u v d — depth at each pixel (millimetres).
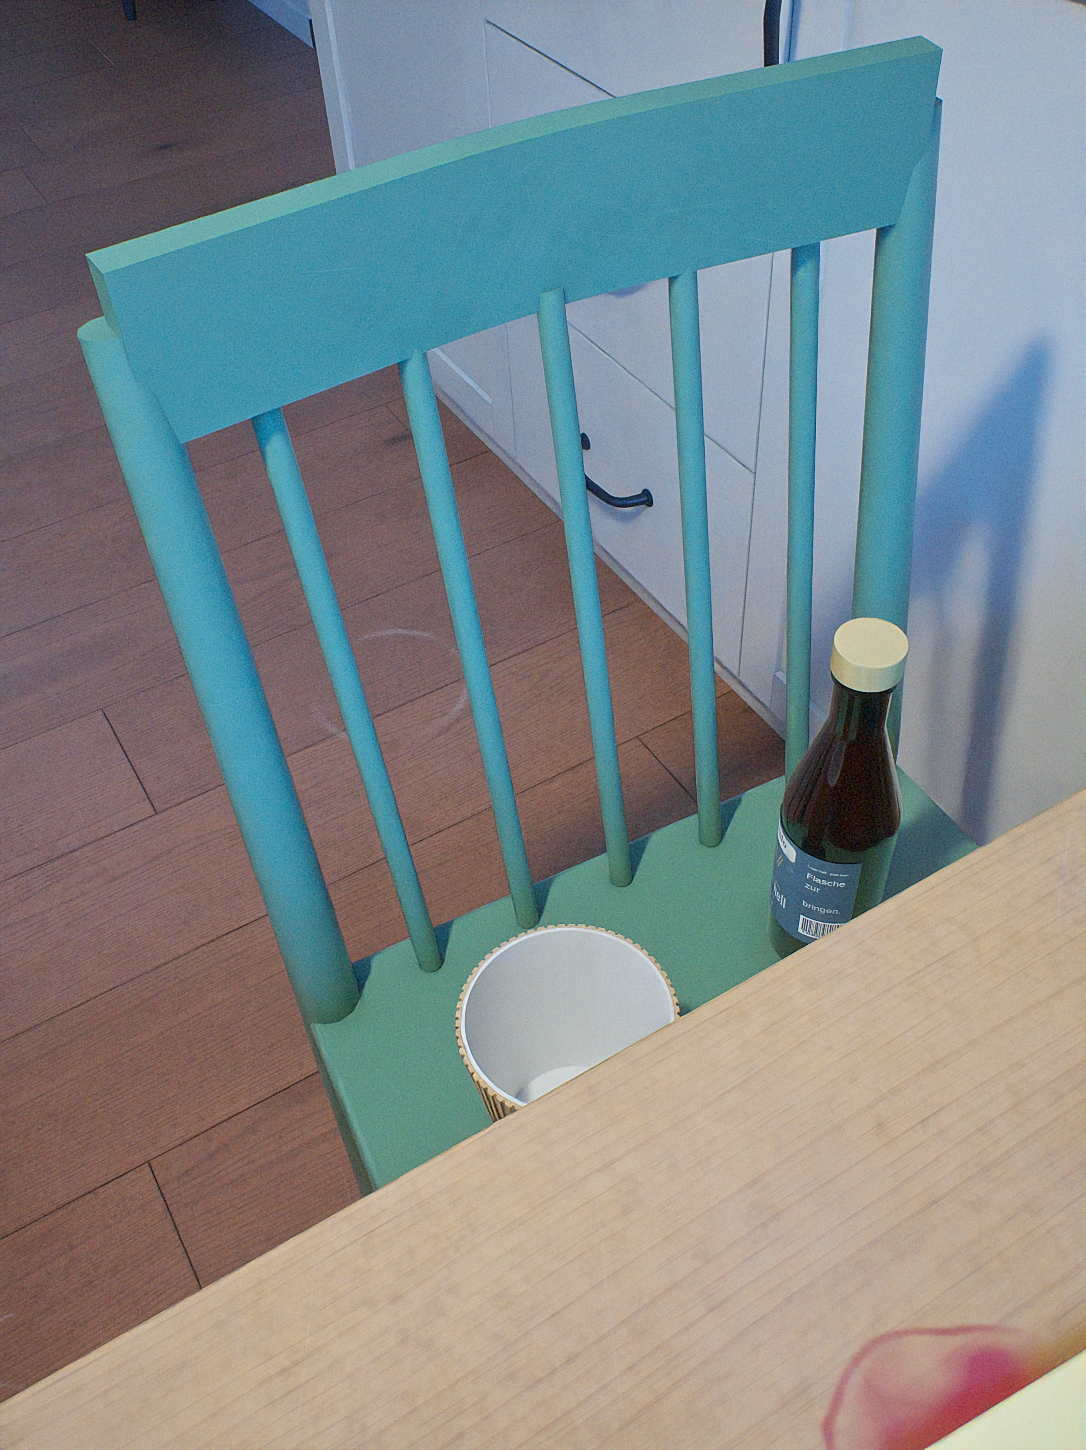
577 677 1583
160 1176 1182
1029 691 1066
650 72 1155
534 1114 391
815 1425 331
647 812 1439
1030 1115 384
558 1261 362
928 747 1219
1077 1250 357
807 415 687
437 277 559
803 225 619
